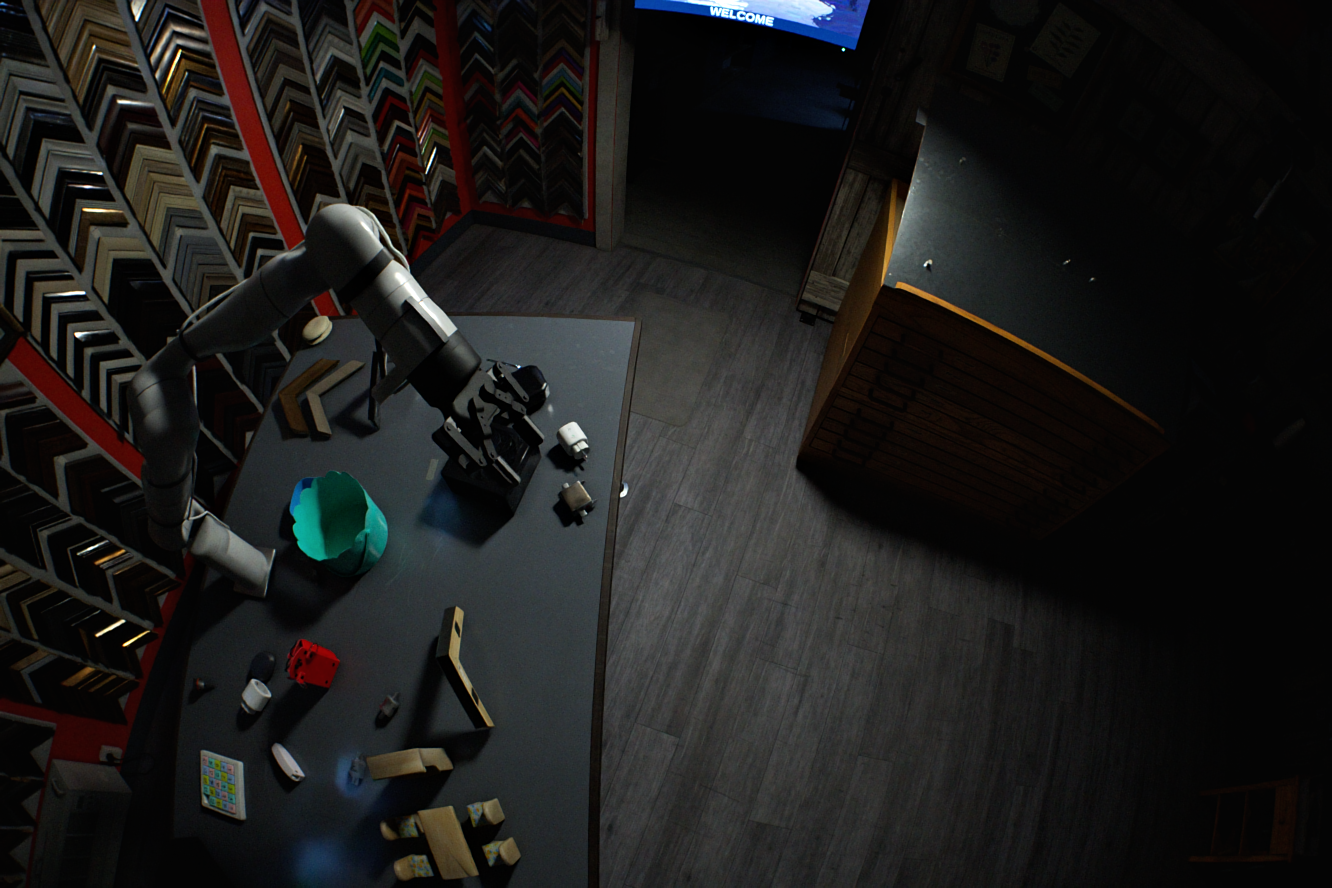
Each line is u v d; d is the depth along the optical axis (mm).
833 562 1937
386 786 651
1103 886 1255
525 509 963
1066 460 1523
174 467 355
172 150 671
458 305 2336
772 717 1619
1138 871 1272
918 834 1428
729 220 2968
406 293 409
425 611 830
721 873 1316
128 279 715
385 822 564
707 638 1732
